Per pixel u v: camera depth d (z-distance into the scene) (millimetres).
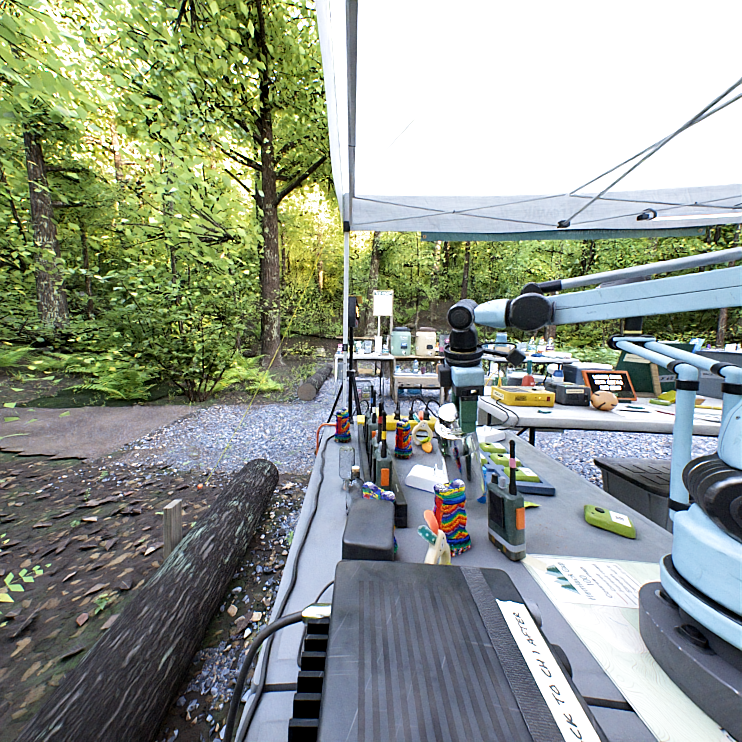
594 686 381
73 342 6426
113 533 1731
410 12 1107
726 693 357
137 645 883
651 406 1744
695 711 374
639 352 648
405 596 305
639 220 2112
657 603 435
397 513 605
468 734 217
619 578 529
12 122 7644
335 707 226
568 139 1831
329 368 7182
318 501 692
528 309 454
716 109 1370
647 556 587
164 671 881
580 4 1399
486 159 1916
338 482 775
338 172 1678
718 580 371
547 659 262
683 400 525
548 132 1790
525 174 2020
